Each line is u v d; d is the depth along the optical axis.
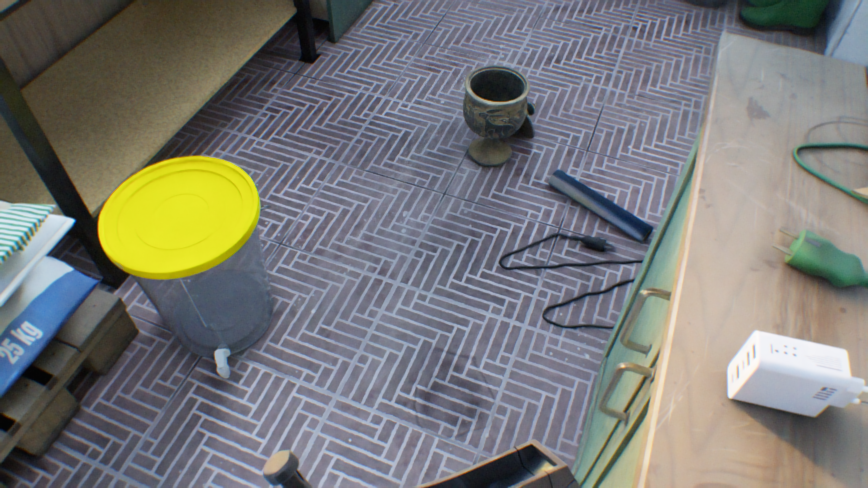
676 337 0.536
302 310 1.597
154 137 1.691
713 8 2.533
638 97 2.155
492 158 1.920
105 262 1.571
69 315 1.312
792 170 0.667
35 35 1.924
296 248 1.723
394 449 1.373
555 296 1.632
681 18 2.479
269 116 2.071
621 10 2.508
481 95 1.890
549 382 1.478
